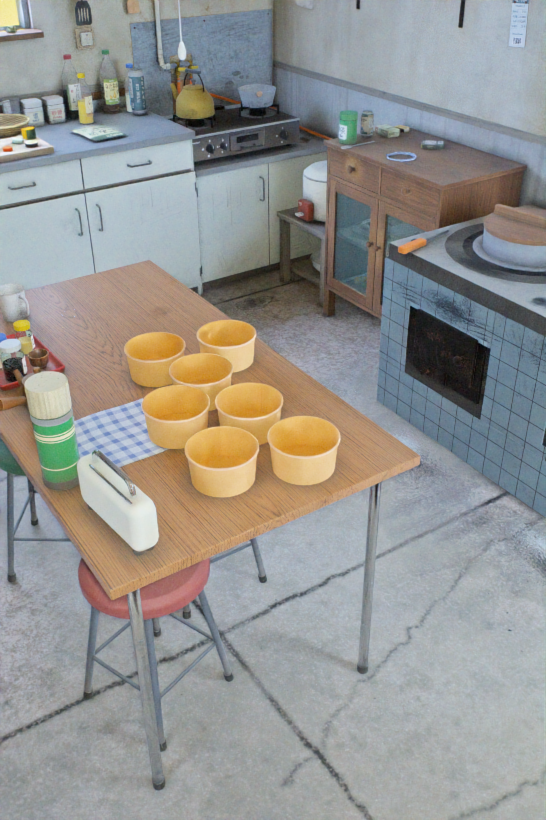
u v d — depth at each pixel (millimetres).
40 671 2204
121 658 2237
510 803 1881
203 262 4040
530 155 3189
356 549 2585
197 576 1879
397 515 2719
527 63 3074
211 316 2375
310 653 2245
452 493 2811
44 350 2134
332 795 1902
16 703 2120
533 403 2590
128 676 2187
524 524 2676
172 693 2141
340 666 2208
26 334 2195
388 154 3307
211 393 1934
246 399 1934
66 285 2561
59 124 3785
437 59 3435
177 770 1959
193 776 1945
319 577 2485
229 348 2062
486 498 2788
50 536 2649
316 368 3520
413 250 2872
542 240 2693
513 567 2513
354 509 2746
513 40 3093
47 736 2038
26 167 3330
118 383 2071
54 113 3770
